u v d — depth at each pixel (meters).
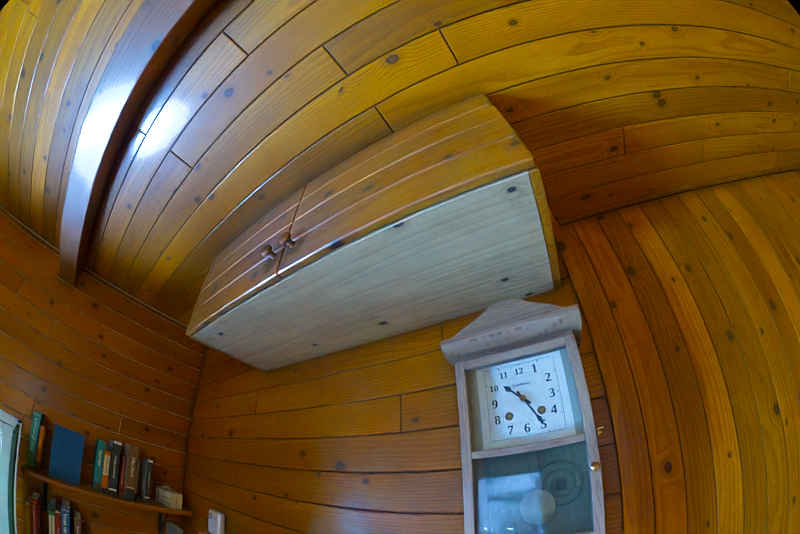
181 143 0.533
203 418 1.204
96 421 0.806
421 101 0.524
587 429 0.367
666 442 0.451
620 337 0.616
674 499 0.382
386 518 0.579
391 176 0.492
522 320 0.487
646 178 0.609
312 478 0.729
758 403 0.315
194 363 1.386
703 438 0.394
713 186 0.532
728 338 0.423
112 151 0.426
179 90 0.403
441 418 0.624
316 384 0.870
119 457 0.763
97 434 0.792
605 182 0.660
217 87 0.431
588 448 0.355
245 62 0.395
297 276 0.564
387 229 0.464
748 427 0.317
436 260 0.531
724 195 0.499
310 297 0.629
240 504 0.833
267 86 0.460
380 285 0.597
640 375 0.550
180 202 0.703
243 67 0.404
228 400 1.122
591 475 0.335
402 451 0.636
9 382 0.422
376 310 0.680
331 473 0.706
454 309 0.678
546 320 0.466
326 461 0.731
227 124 0.523
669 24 0.187
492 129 0.410
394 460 0.636
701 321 0.487
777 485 0.191
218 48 0.345
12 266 0.465
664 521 0.373
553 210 0.783
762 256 0.380
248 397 1.044
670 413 0.471
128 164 0.530
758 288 0.382
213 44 0.332
